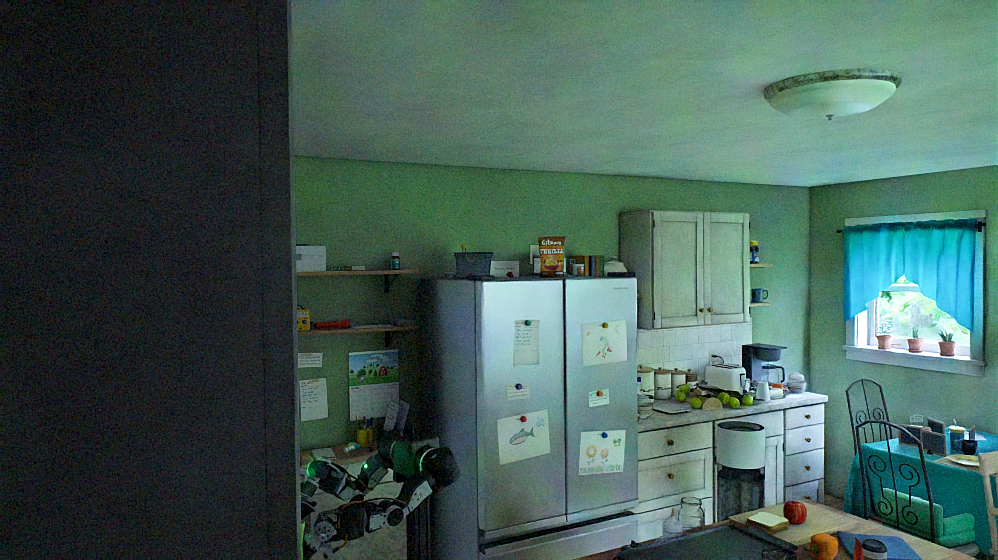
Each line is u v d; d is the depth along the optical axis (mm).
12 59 311
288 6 368
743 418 4230
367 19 1573
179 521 346
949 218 4458
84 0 323
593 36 1711
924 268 4523
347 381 3705
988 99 2452
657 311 4278
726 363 5008
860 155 3769
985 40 1779
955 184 4443
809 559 2102
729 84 2198
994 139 3299
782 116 2705
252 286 360
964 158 3932
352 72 2009
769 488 4360
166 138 340
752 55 1887
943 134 3148
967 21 1633
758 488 3489
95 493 329
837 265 5205
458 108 2497
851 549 2136
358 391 3727
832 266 5242
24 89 313
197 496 350
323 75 2038
